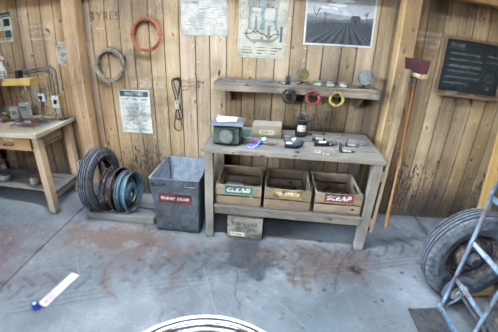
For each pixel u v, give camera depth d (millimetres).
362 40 2448
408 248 2580
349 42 2468
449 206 2985
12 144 2585
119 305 1939
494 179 2626
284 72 2636
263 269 2315
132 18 2582
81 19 2588
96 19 2612
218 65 2675
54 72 2729
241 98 2800
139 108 2922
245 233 2640
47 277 2109
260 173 2804
